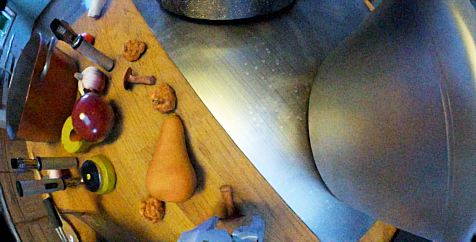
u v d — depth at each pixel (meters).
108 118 0.194
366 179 0.114
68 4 1.338
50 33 1.226
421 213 0.053
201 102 0.246
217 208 0.220
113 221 0.199
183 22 0.266
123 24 0.266
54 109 0.172
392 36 0.077
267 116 0.244
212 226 0.151
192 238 0.103
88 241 0.178
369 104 0.105
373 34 0.102
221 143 0.238
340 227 0.217
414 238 0.149
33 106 0.118
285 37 0.271
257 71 0.256
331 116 0.162
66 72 0.197
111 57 0.251
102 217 0.197
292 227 0.220
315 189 0.229
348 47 0.148
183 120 0.240
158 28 0.262
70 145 0.178
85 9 1.307
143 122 0.235
